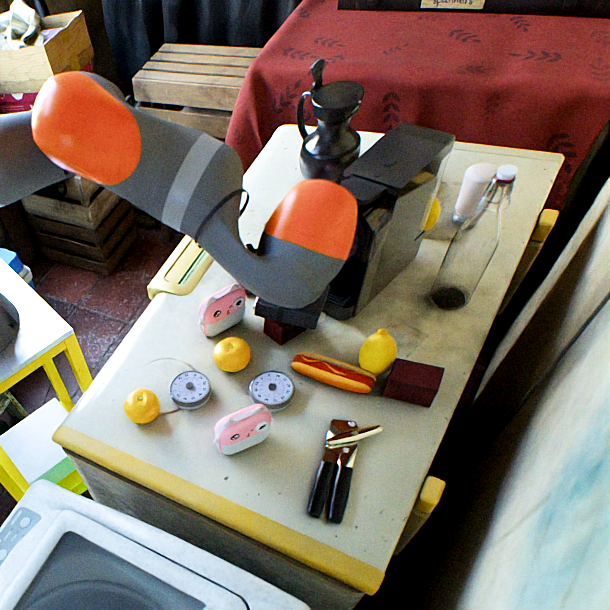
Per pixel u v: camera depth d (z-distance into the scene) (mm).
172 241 2614
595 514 510
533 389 895
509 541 729
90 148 756
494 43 1311
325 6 1572
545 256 1767
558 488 640
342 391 962
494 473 1009
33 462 1734
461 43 1339
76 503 936
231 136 1649
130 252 2641
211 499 908
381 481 863
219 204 762
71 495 956
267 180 1305
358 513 844
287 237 755
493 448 1127
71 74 764
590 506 529
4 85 2119
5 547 938
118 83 2960
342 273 1042
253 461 929
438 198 1149
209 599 748
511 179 799
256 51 1917
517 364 1321
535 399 965
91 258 2673
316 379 974
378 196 839
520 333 1513
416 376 889
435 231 1105
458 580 901
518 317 1715
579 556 502
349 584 816
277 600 728
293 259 754
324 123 1104
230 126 1640
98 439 1025
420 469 859
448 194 1149
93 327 2435
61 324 1268
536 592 561
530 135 1272
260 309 974
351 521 840
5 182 885
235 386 1017
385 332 915
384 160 871
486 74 1260
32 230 2693
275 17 1911
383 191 841
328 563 814
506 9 1353
